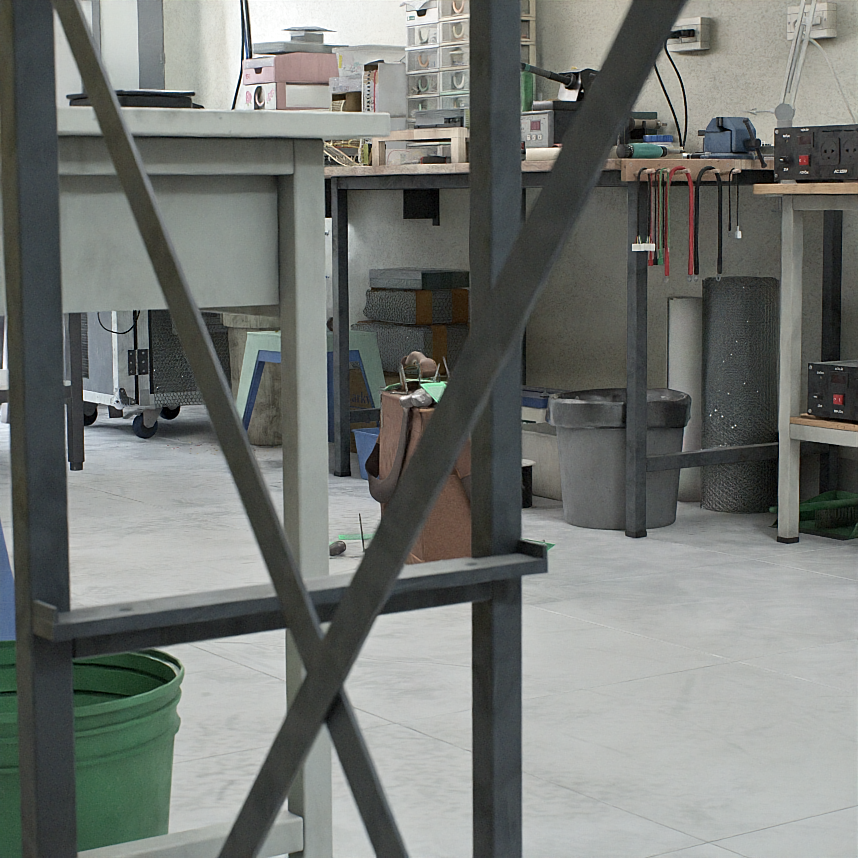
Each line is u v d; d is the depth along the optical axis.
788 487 3.949
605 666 2.943
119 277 1.631
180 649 3.073
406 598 1.109
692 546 3.942
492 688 1.150
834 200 3.794
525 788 2.340
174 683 1.769
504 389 1.134
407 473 0.690
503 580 1.146
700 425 4.485
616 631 3.178
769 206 4.544
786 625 3.214
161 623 0.998
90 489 4.770
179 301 0.826
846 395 3.810
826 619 3.257
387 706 2.721
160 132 1.564
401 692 2.797
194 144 1.626
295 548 1.723
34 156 0.964
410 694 2.786
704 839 2.151
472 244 1.135
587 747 2.512
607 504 4.129
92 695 1.931
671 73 4.783
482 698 1.158
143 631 1.020
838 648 3.049
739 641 3.102
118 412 6.325
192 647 3.086
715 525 4.189
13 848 1.687
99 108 0.875
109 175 1.618
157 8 6.480
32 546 0.981
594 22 5.004
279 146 1.670
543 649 3.056
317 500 1.722
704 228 4.726
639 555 3.847
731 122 4.055
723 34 4.628
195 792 2.333
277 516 0.776
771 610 3.331
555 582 3.585
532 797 2.305
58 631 0.967
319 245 1.700
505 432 1.137
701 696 2.764
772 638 3.121
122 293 1.633
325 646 0.744
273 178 1.703
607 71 0.588
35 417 0.976
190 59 6.747
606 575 3.647
